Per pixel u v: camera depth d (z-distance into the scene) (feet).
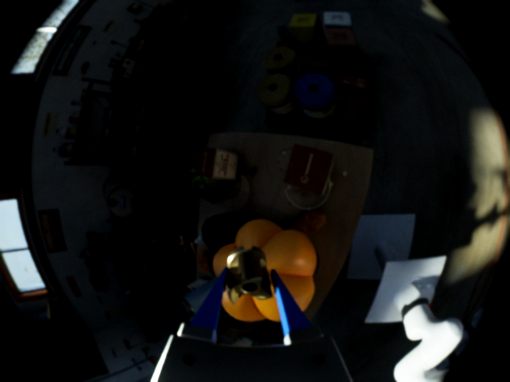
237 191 1.661
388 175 2.423
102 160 4.394
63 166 2.862
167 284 6.891
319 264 1.220
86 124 3.319
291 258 0.822
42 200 2.073
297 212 1.322
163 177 7.172
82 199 3.921
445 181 1.425
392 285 1.162
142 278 7.221
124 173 5.552
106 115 3.337
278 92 2.518
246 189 1.597
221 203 1.798
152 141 5.640
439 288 1.214
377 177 2.584
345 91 2.343
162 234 7.739
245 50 4.101
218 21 4.374
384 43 1.577
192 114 4.186
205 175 1.412
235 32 4.262
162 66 5.089
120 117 4.562
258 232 1.020
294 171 0.963
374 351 2.038
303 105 2.383
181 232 6.532
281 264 0.820
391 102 2.084
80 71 1.969
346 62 1.999
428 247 1.729
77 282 3.454
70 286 3.004
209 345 0.187
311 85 2.198
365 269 2.712
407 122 1.937
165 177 7.058
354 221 1.050
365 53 2.079
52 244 2.477
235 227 1.429
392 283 1.166
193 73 3.623
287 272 0.824
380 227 2.547
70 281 3.076
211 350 0.176
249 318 0.815
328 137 3.138
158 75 5.181
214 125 5.027
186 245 4.879
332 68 2.381
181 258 4.539
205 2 3.920
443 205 1.489
